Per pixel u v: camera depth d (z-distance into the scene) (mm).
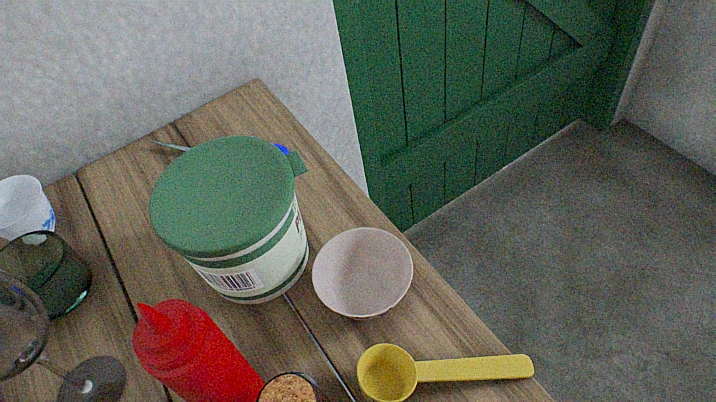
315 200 625
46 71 622
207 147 520
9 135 645
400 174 1292
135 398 506
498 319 1369
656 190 1543
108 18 623
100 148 725
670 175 1568
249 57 767
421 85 1155
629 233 1469
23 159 674
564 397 1233
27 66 606
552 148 1690
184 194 487
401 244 514
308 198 628
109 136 721
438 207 1562
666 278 1376
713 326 1286
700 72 1413
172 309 356
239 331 535
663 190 1540
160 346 341
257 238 452
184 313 363
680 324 1299
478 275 1453
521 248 1486
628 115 1703
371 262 549
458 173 1501
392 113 1161
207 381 378
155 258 605
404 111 1185
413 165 1300
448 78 1195
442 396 470
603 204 1538
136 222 642
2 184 622
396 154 1255
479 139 1400
